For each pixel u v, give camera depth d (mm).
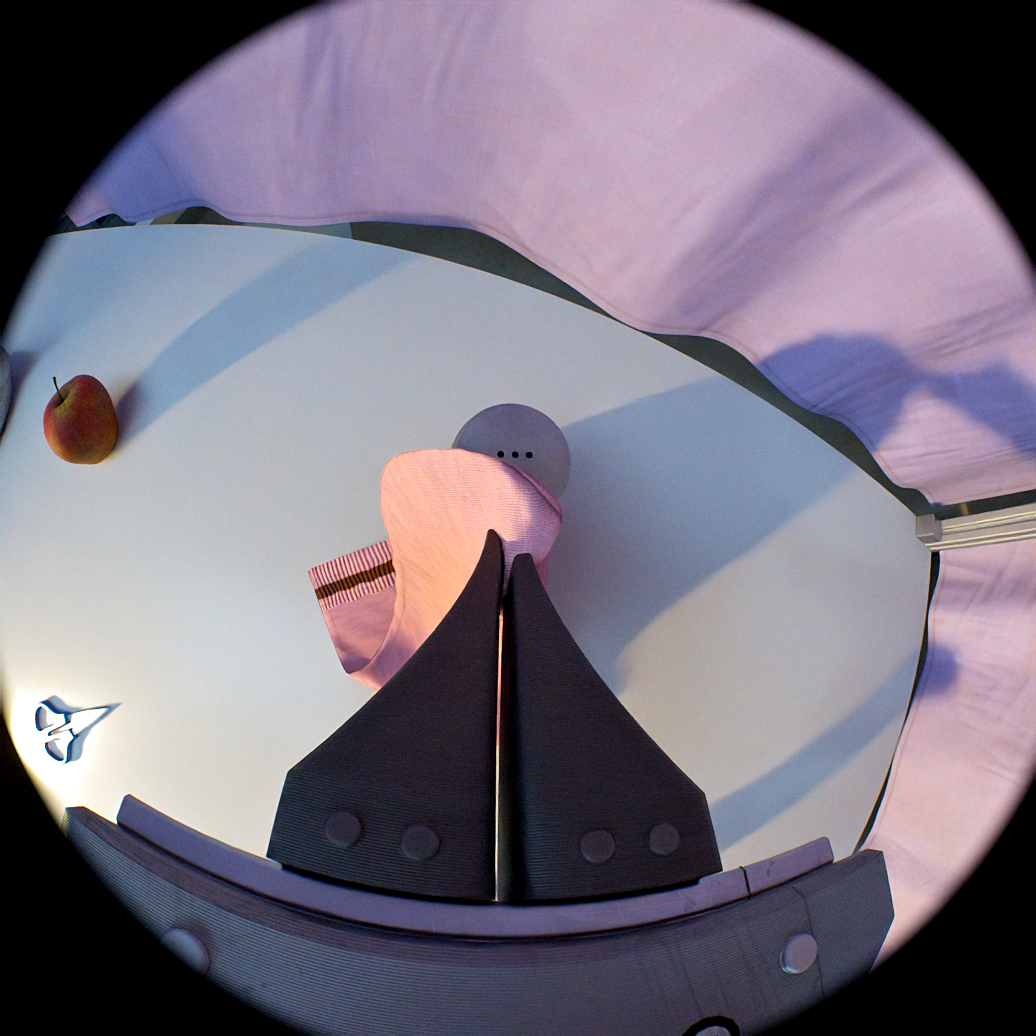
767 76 69
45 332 153
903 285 139
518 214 222
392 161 183
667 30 67
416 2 68
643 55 84
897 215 107
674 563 247
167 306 194
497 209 226
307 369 215
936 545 311
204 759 166
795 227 150
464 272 246
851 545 289
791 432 287
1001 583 229
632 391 258
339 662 198
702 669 241
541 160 171
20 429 142
